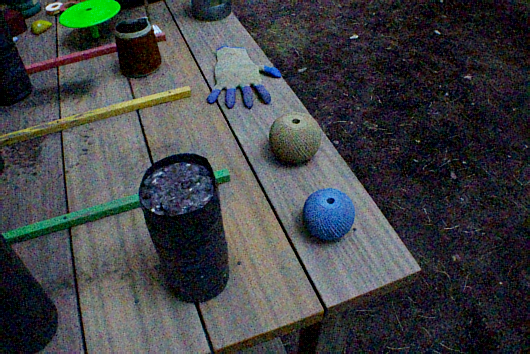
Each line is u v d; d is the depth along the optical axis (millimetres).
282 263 603
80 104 865
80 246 627
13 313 450
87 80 922
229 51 958
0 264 416
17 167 744
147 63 906
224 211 668
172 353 517
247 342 537
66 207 684
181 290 535
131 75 917
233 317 549
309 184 702
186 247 467
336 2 2928
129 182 713
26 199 692
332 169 723
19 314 459
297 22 2731
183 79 911
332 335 816
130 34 855
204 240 471
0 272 417
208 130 797
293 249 629
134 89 893
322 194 609
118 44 879
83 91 894
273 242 628
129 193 697
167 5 1166
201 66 943
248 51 981
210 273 519
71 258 615
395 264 596
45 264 606
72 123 809
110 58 982
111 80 919
